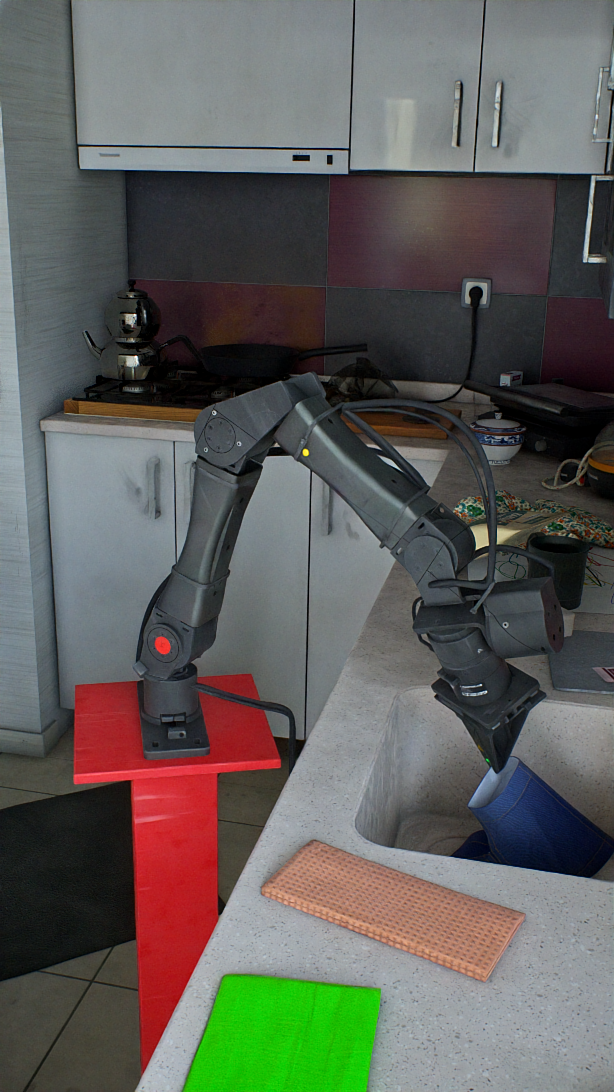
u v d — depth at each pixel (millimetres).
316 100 2592
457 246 2929
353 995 788
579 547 1563
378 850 974
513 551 1111
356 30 2524
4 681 2860
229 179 3016
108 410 2742
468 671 1086
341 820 1018
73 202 2778
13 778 2794
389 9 2494
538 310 2931
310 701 2790
